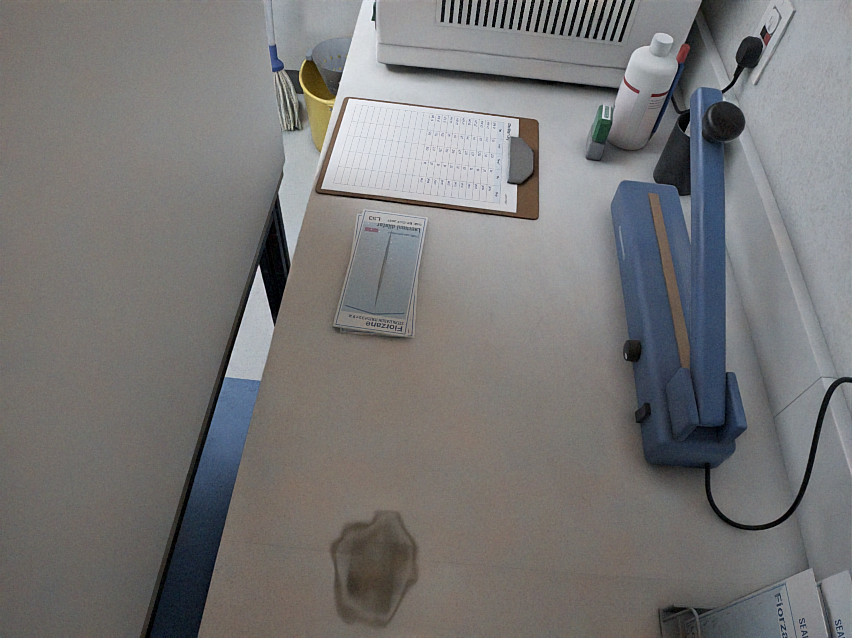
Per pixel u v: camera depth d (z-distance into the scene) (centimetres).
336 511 61.7
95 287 41.2
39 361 35.6
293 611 56.0
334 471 64.0
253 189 75.8
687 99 104.5
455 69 103.4
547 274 81.2
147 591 54.5
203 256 61.1
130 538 50.2
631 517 63.2
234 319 73.6
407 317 74.9
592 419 69.4
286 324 74.1
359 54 107.6
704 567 60.6
